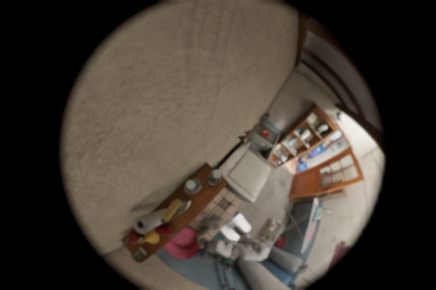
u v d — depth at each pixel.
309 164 2.214
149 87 0.069
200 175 0.501
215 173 0.308
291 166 2.493
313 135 1.235
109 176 0.070
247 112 0.522
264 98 0.634
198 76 0.113
